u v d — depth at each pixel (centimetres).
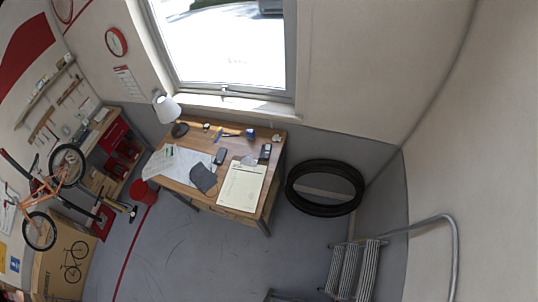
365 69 65.7
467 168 36.3
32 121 66.4
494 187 22.5
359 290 68.1
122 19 66.5
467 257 24.6
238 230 161.8
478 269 18.1
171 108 99.7
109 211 169.7
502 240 13.9
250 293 125.1
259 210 85.0
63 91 102.5
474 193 30.7
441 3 29.6
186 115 131.3
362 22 50.4
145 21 76.3
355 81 72.1
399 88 65.8
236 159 103.4
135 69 102.7
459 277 23.8
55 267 65.0
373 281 69.1
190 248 150.5
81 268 105.1
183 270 136.4
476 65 30.3
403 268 55.7
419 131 73.7
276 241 153.8
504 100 19.5
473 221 27.8
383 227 91.1
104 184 154.3
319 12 52.9
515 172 15.1
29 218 40.7
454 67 43.7
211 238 157.2
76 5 49.5
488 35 20.0
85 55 97.5
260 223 99.6
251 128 117.6
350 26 53.5
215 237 157.8
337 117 92.9
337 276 110.2
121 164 194.0
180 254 146.2
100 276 115.3
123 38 78.0
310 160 130.6
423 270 42.5
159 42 91.0
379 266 77.6
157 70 101.5
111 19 65.9
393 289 54.9
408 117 75.5
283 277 133.2
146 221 166.2
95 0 51.0
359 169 125.1
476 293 14.0
